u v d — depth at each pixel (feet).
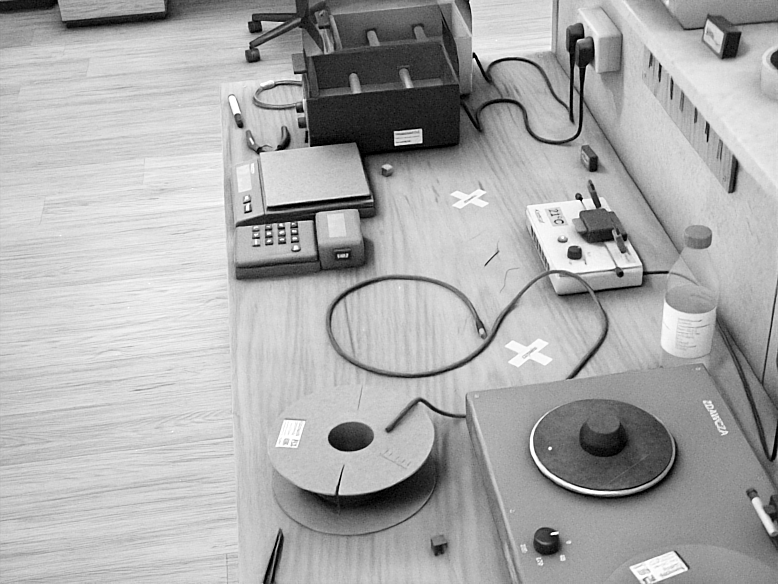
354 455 4.694
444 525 4.659
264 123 7.656
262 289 6.083
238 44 16.446
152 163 13.666
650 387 4.973
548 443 4.638
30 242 12.349
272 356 5.613
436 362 5.515
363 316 5.845
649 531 4.305
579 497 4.463
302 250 6.148
